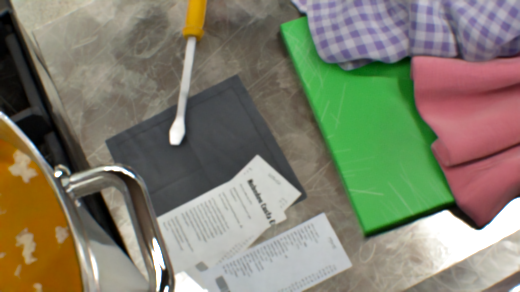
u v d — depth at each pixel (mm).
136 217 526
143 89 986
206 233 918
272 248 911
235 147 952
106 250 602
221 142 956
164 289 510
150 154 957
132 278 683
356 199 903
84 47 1011
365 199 903
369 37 924
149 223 524
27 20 2059
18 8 2074
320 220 917
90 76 997
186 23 991
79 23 1023
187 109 973
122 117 976
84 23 1023
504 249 842
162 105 978
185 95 963
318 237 911
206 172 942
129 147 961
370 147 923
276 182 935
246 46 997
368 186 907
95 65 1002
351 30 934
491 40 873
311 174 937
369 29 929
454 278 835
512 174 876
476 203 883
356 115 936
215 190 934
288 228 918
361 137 927
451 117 921
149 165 952
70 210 498
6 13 1030
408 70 951
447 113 924
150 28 1013
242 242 915
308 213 922
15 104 1022
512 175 876
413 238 905
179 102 960
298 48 969
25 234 579
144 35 1011
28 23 2056
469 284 829
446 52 910
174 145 959
